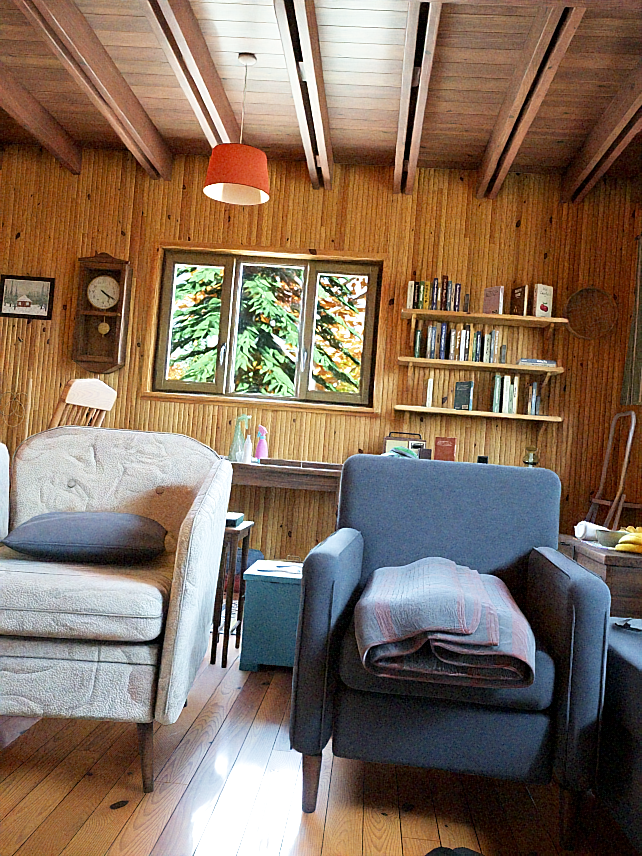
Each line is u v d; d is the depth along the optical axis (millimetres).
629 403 4498
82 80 3838
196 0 3396
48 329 5194
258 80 4073
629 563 3270
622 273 4991
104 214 5203
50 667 1815
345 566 1904
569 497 4958
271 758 2121
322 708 1792
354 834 1734
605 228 5009
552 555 2170
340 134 4667
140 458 2560
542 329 5007
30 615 1783
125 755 2068
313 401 5159
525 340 5010
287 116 4477
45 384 5187
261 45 3723
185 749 2138
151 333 5134
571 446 4969
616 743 1839
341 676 1805
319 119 4058
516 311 4908
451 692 1758
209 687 2699
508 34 3470
